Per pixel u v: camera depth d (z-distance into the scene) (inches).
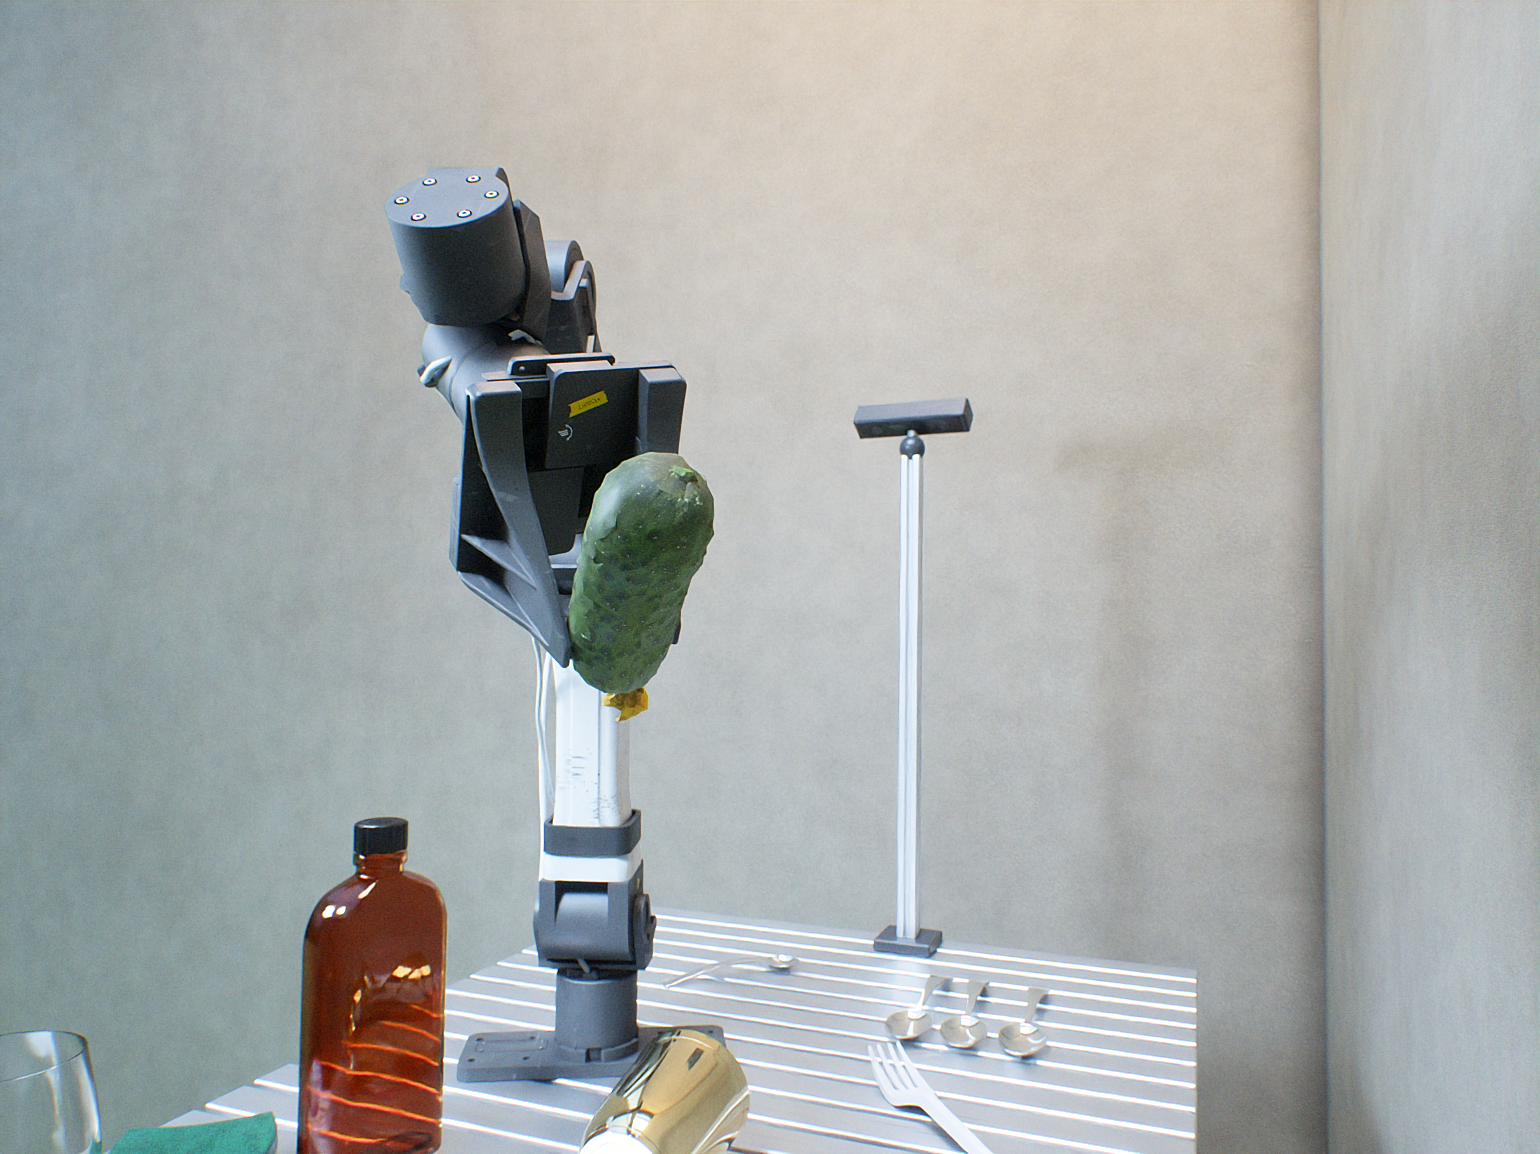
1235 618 52.71
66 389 78.78
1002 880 55.71
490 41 68.26
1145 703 53.87
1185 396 53.93
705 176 63.01
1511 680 22.88
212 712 73.02
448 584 67.42
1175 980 41.83
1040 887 55.08
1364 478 40.19
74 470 78.15
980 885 56.06
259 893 71.05
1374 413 38.20
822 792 59.02
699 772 61.41
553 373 19.20
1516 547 22.54
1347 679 44.11
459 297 20.57
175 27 76.95
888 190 59.39
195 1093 72.00
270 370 72.75
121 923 74.76
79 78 79.79
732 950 44.64
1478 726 25.33
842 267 60.04
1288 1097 50.99
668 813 61.90
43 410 79.43
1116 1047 34.94
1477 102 25.37
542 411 19.99
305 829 70.09
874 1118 29.78
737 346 61.86
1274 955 51.47
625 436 20.69
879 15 60.03
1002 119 57.54
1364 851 40.28
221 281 74.50
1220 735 52.69
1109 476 54.93
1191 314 54.02
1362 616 40.64
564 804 31.87
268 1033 70.29
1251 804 52.10
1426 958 30.52
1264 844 51.83
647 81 64.52
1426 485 30.46
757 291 61.62
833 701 59.06
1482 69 24.97
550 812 64.37
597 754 31.72
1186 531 53.62
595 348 27.22
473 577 20.17
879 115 59.76
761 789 60.16
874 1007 38.25
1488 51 24.49
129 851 74.83
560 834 31.75
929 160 58.73
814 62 61.14
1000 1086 31.92
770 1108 30.31
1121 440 54.82
